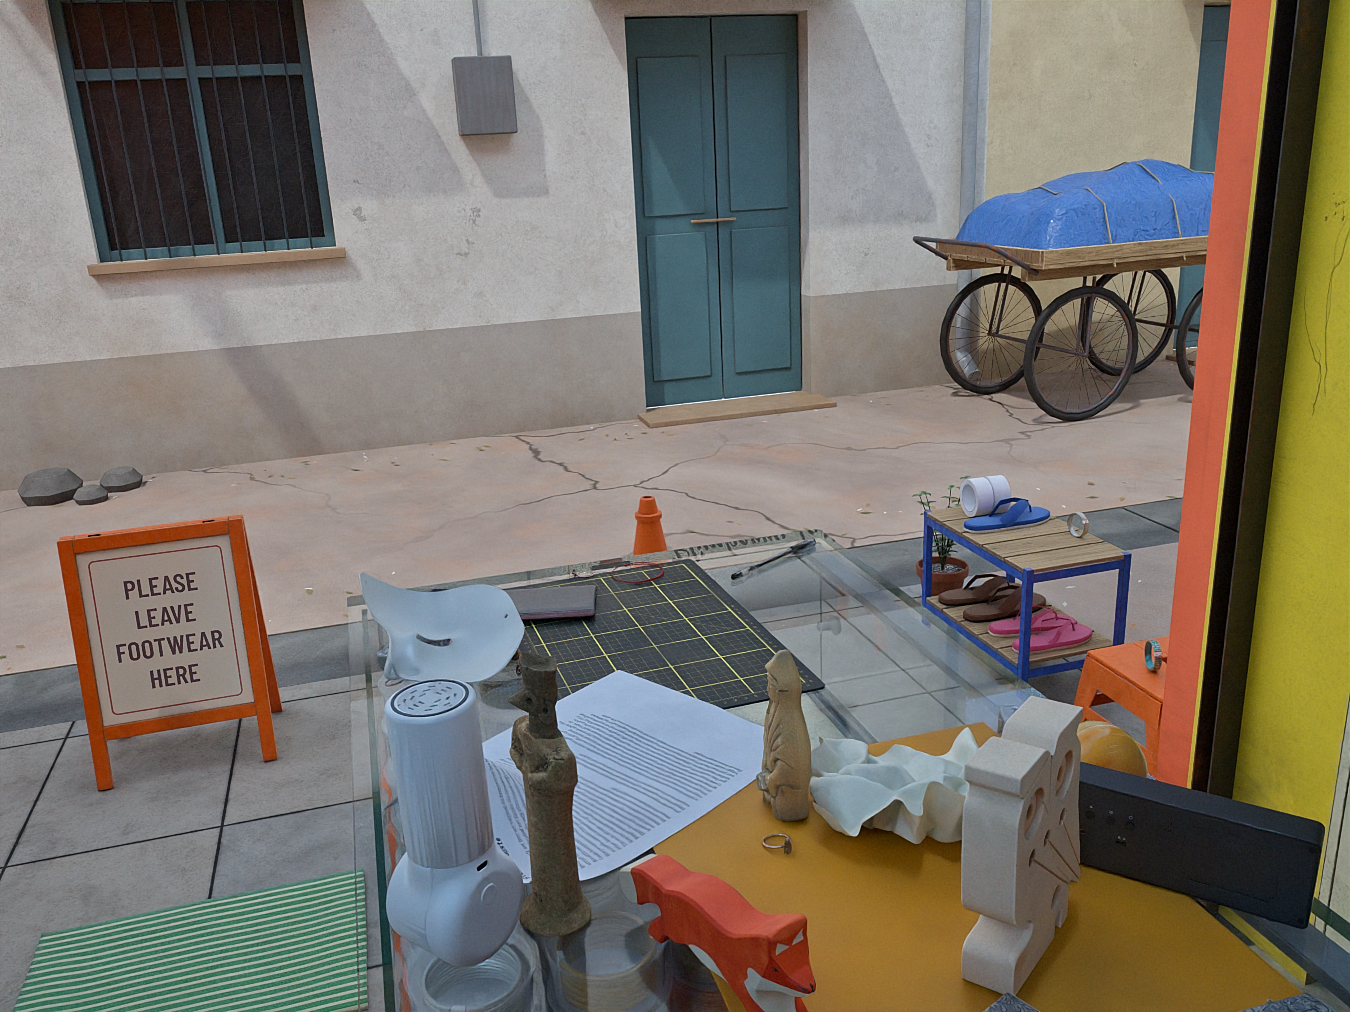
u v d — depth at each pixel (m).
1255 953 0.645
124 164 5.278
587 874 0.746
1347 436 1.682
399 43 5.359
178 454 5.609
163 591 2.716
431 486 5.135
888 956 0.657
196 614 2.740
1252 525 1.852
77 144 5.159
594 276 5.937
